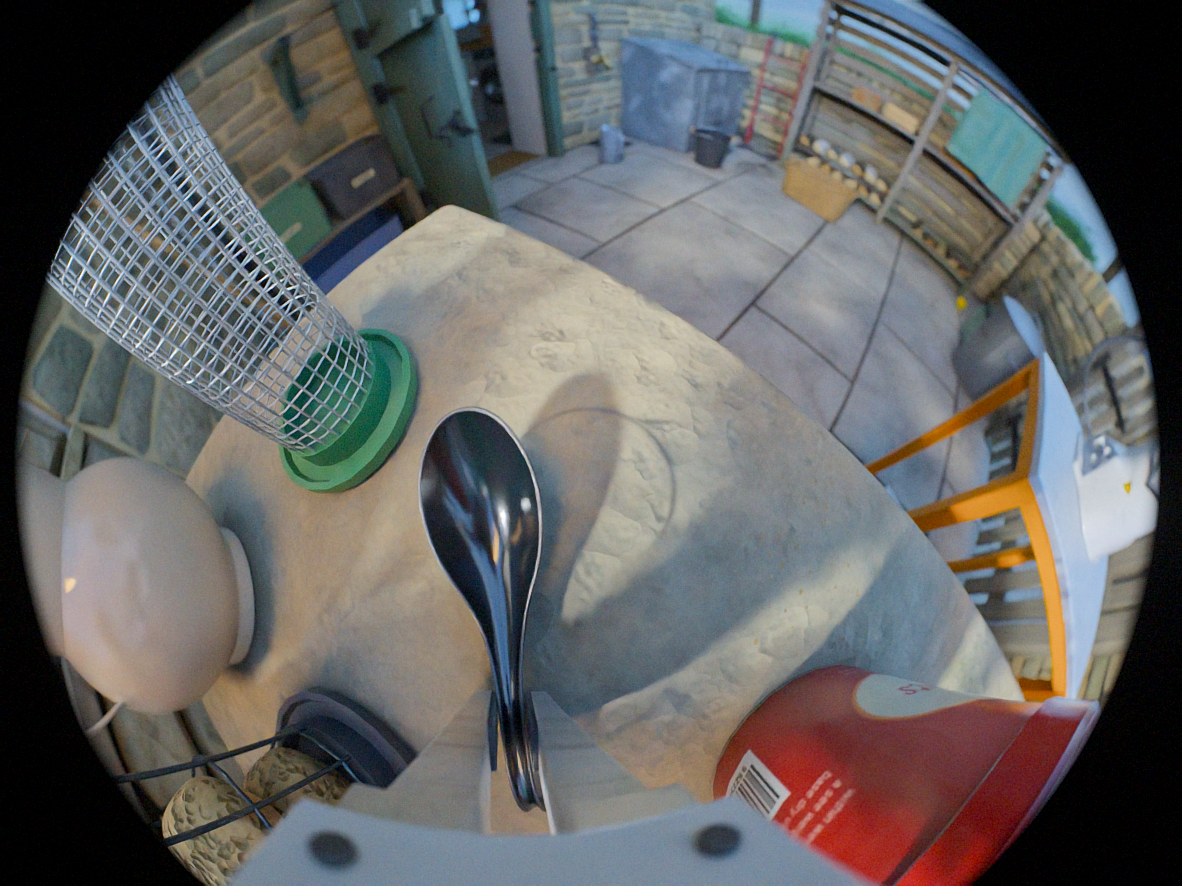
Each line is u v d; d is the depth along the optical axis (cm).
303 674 11.7
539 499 11.4
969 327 106.1
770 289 117.5
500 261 19.3
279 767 5.9
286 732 7.6
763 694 11.2
